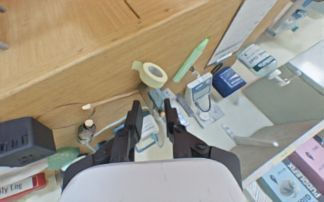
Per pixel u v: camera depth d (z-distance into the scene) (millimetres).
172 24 166
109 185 54
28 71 138
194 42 232
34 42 181
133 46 163
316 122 346
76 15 199
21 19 207
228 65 520
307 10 635
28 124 163
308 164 337
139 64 198
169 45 201
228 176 55
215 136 558
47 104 170
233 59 481
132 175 57
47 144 187
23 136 155
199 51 247
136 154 555
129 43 156
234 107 604
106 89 212
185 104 451
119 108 306
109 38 149
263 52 385
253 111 589
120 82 216
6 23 206
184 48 232
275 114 524
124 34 149
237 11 217
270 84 476
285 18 579
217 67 458
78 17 197
